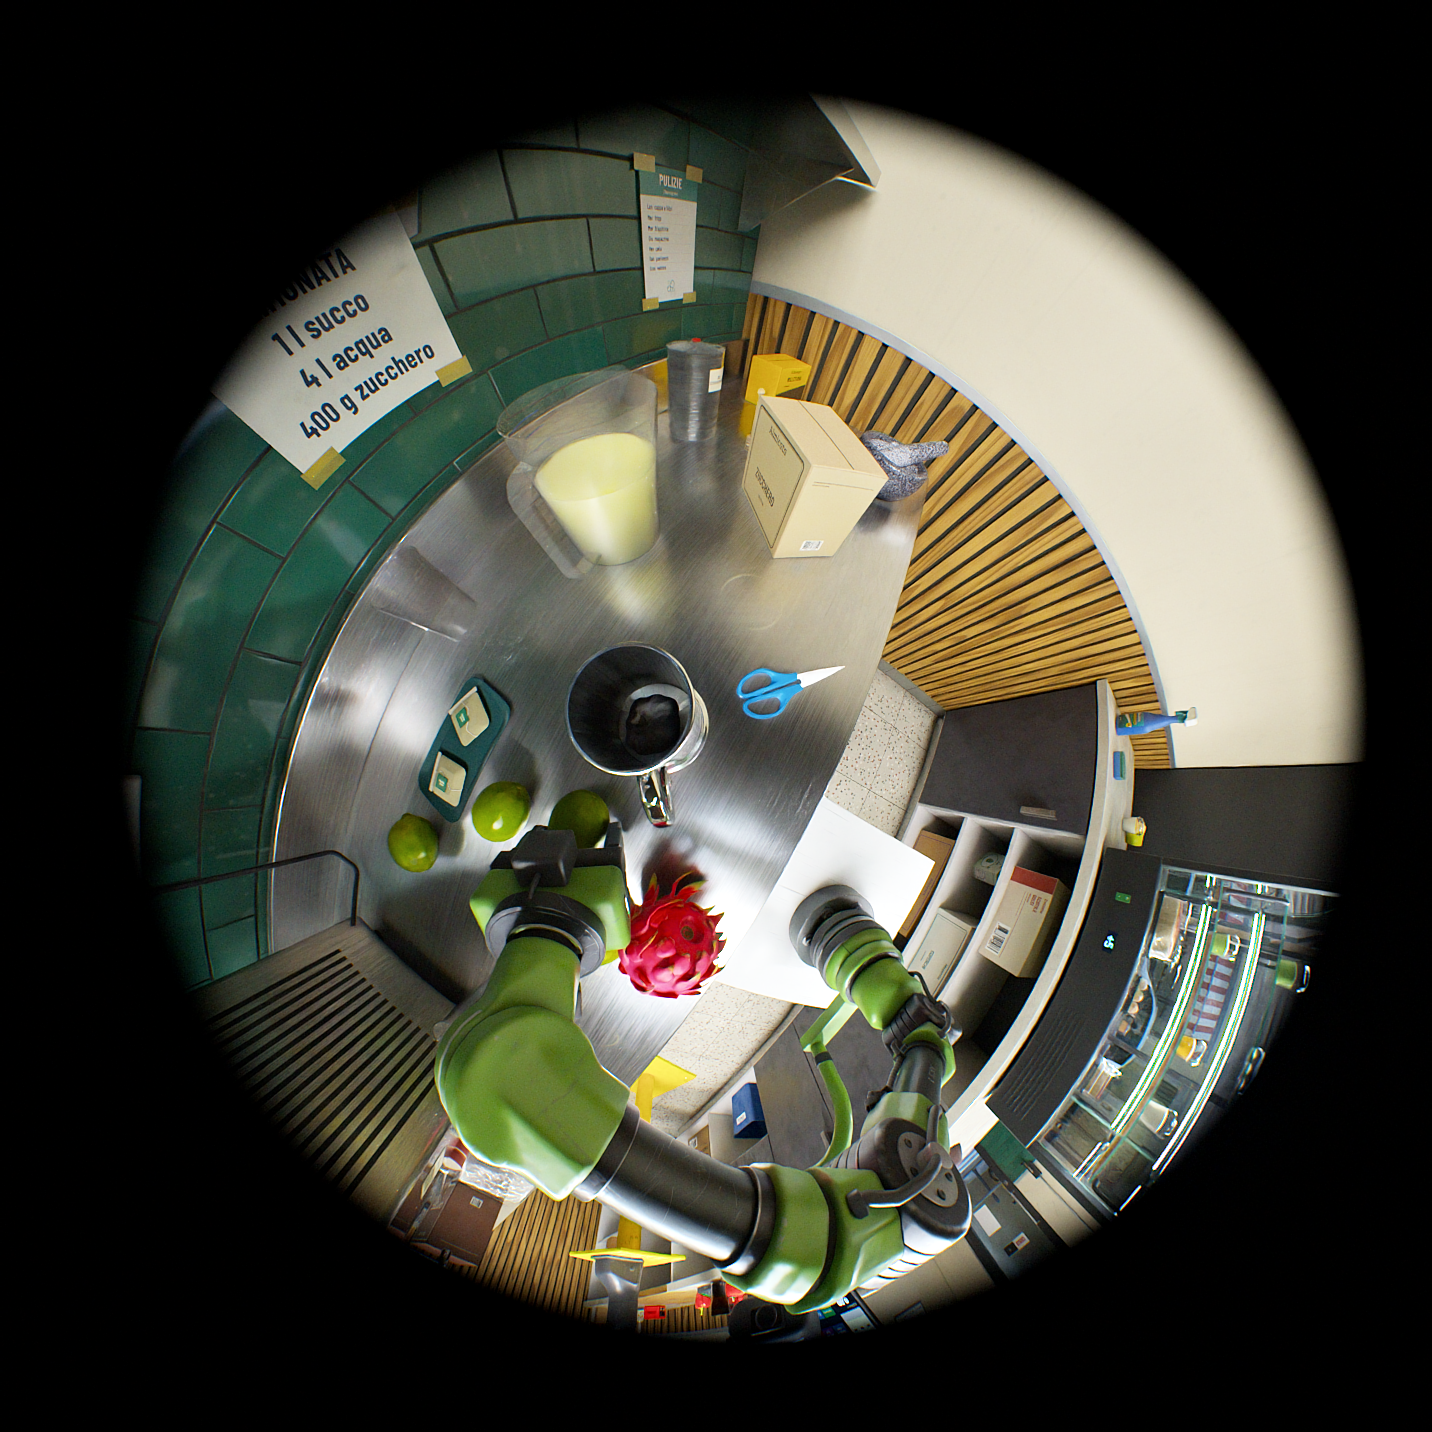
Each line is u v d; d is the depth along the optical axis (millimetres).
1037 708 736
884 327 199
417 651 208
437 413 92
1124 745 477
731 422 348
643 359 224
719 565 294
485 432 149
